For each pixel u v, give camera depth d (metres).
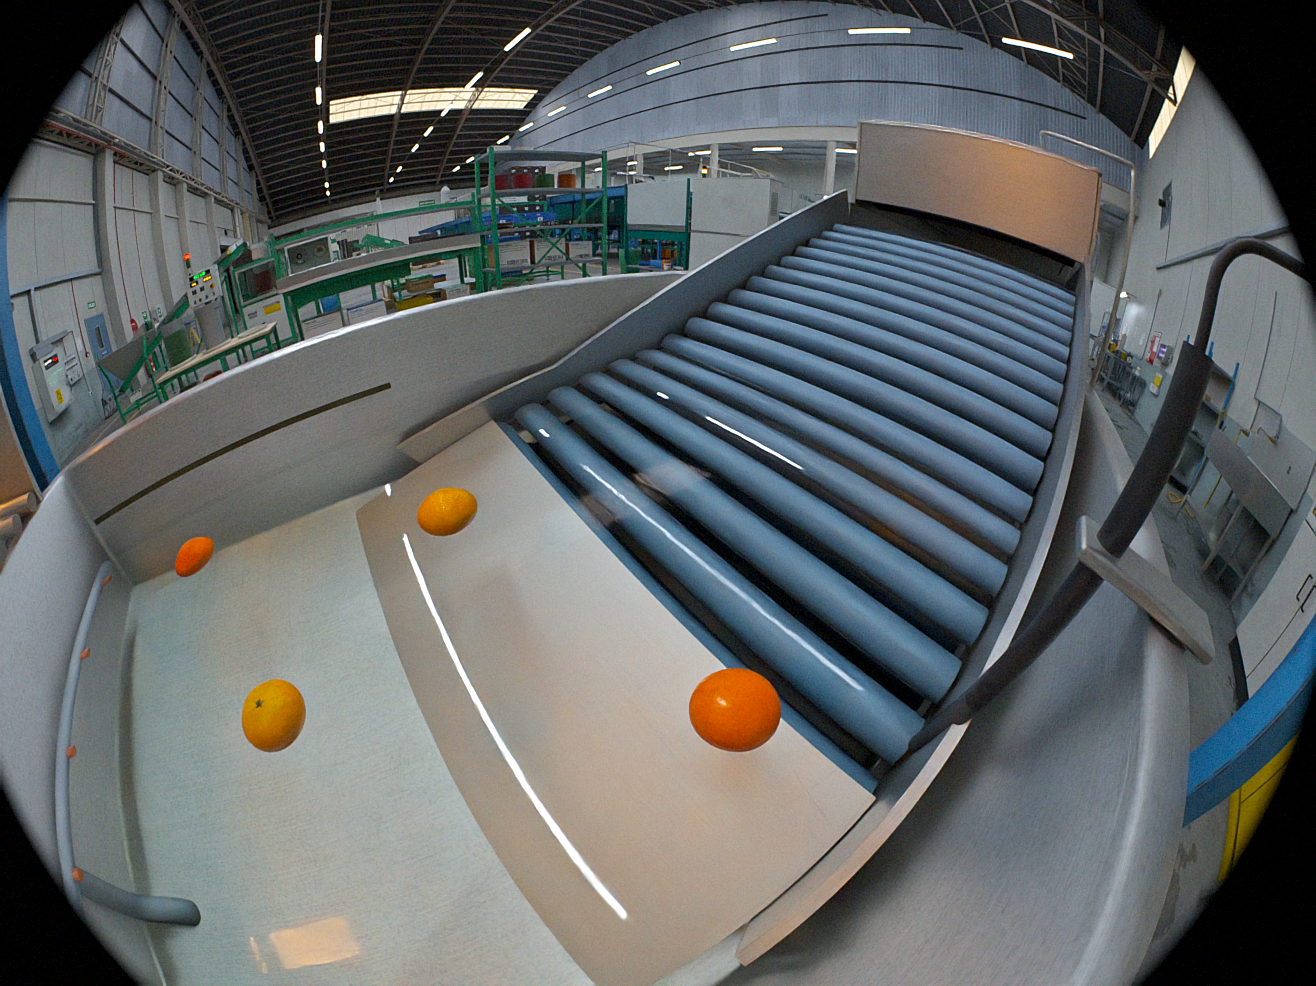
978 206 0.682
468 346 0.598
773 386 0.619
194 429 0.354
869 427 0.512
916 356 0.568
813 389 0.580
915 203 0.820
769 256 0.861
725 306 0.797
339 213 23.419
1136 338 3.988
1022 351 0.492
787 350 0.653
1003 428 0.441
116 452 0.260
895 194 0.852
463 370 0.613
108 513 0.266
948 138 0.637
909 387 0.546
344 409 0.512
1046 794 0.093
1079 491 0.294
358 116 14.878
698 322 0.786
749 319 0.750
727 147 15.777
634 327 0.737
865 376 0.565
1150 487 0.088
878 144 0.803
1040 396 0.452
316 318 2.749
